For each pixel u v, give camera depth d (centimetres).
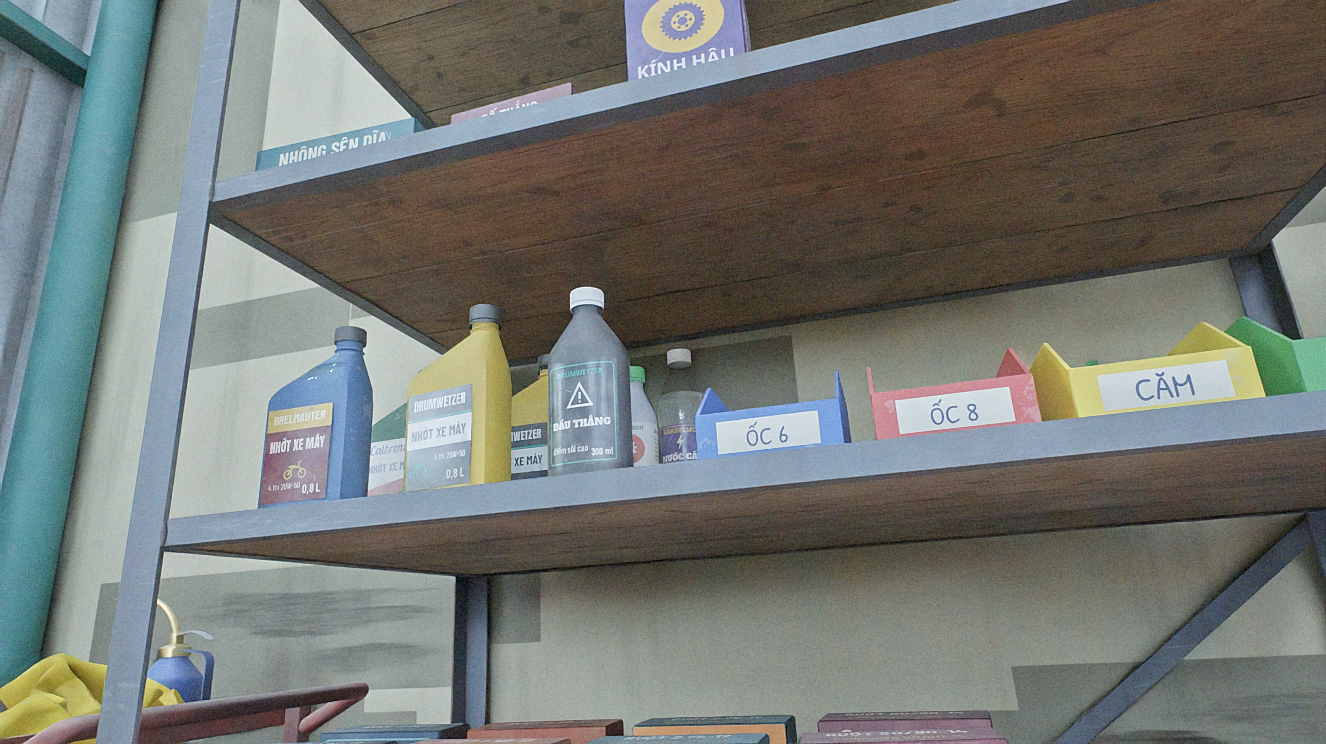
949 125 76.9
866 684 109.8
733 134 76.4
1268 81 73.0
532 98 79.2
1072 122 77.5
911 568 112.4
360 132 85.0
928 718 68.7
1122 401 56.6
